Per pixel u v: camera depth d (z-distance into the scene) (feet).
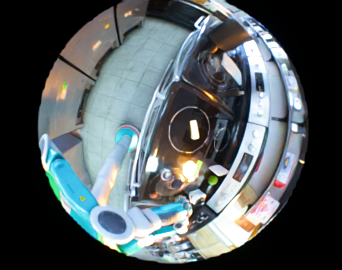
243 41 0.617
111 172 1.136
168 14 1.859
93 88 2.610
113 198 3.791
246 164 1.227
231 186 1.311
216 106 1.397
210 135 1.464
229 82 1.454
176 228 0.593
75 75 0.982
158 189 1.316
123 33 1.851
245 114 1.667
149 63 3.375
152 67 3.477
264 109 1.110
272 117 1.848
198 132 1.356
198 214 1.449
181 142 1.282
